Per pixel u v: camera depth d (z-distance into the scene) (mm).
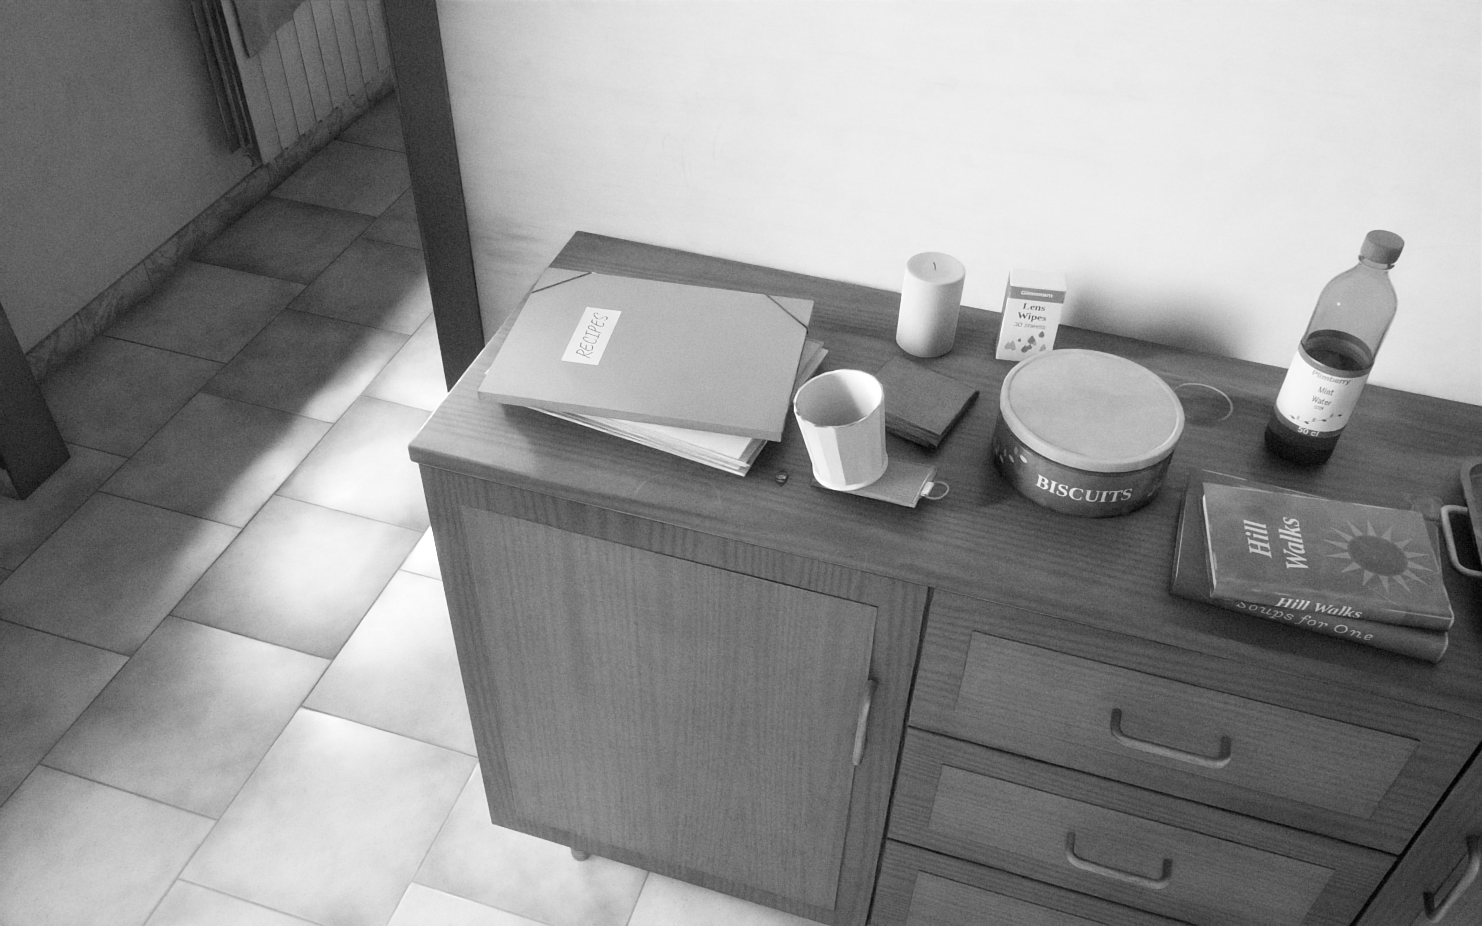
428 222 1659
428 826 1914
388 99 3706
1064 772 1299
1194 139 1290
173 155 2921
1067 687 1212
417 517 2410
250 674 2118
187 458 2515
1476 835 1177
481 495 1291
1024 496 1234
